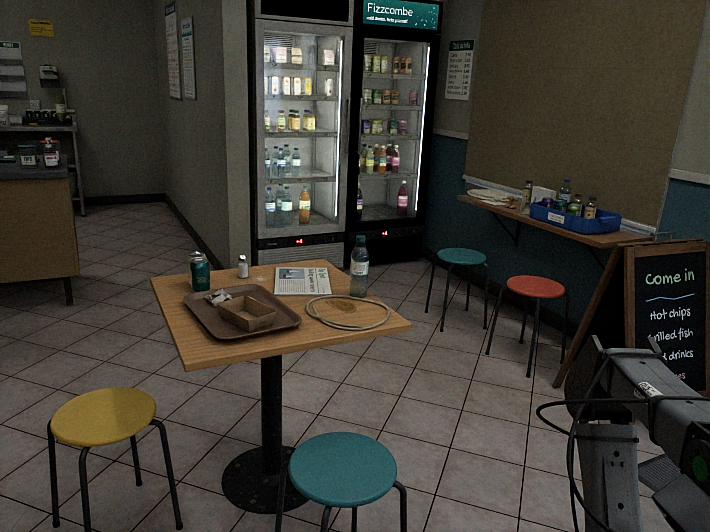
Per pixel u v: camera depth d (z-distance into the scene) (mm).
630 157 2929
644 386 585
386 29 3963
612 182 3044
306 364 2978
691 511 410
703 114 2587
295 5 3622
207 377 2809
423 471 2201
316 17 3705
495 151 3865
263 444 2053
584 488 700
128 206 6201
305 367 2947
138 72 5970
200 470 2153
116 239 4995
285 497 2020
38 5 5412
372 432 2430
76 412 1723
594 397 697
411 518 1963
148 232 5250
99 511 1934
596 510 673
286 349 1573
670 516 416
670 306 2450
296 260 4194
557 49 3292
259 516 1942
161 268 4317
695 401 552
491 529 1930
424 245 4837
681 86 2648
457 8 4100
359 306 1863
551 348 3280
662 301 2432
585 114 3159
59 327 3275
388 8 3905
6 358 2906
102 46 5751
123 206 6191
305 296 1928
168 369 2868
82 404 1765
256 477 2110
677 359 2483
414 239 4625
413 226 4578
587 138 3164
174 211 5928
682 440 510
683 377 2502
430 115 4319
